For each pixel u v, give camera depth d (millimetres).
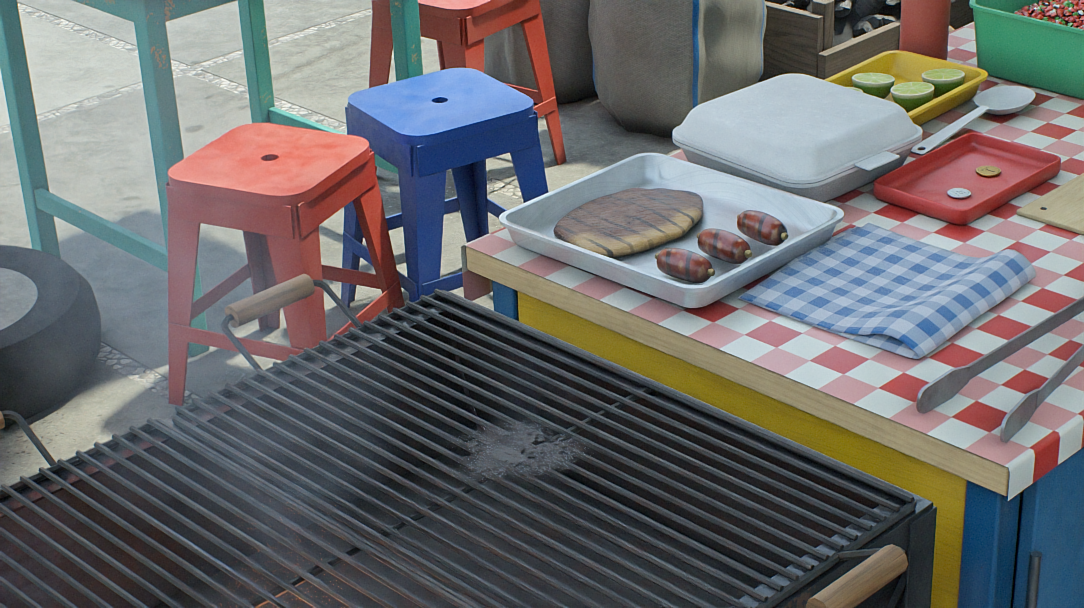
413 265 3487
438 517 1529
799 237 1872
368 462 1610
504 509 1815
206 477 1744
